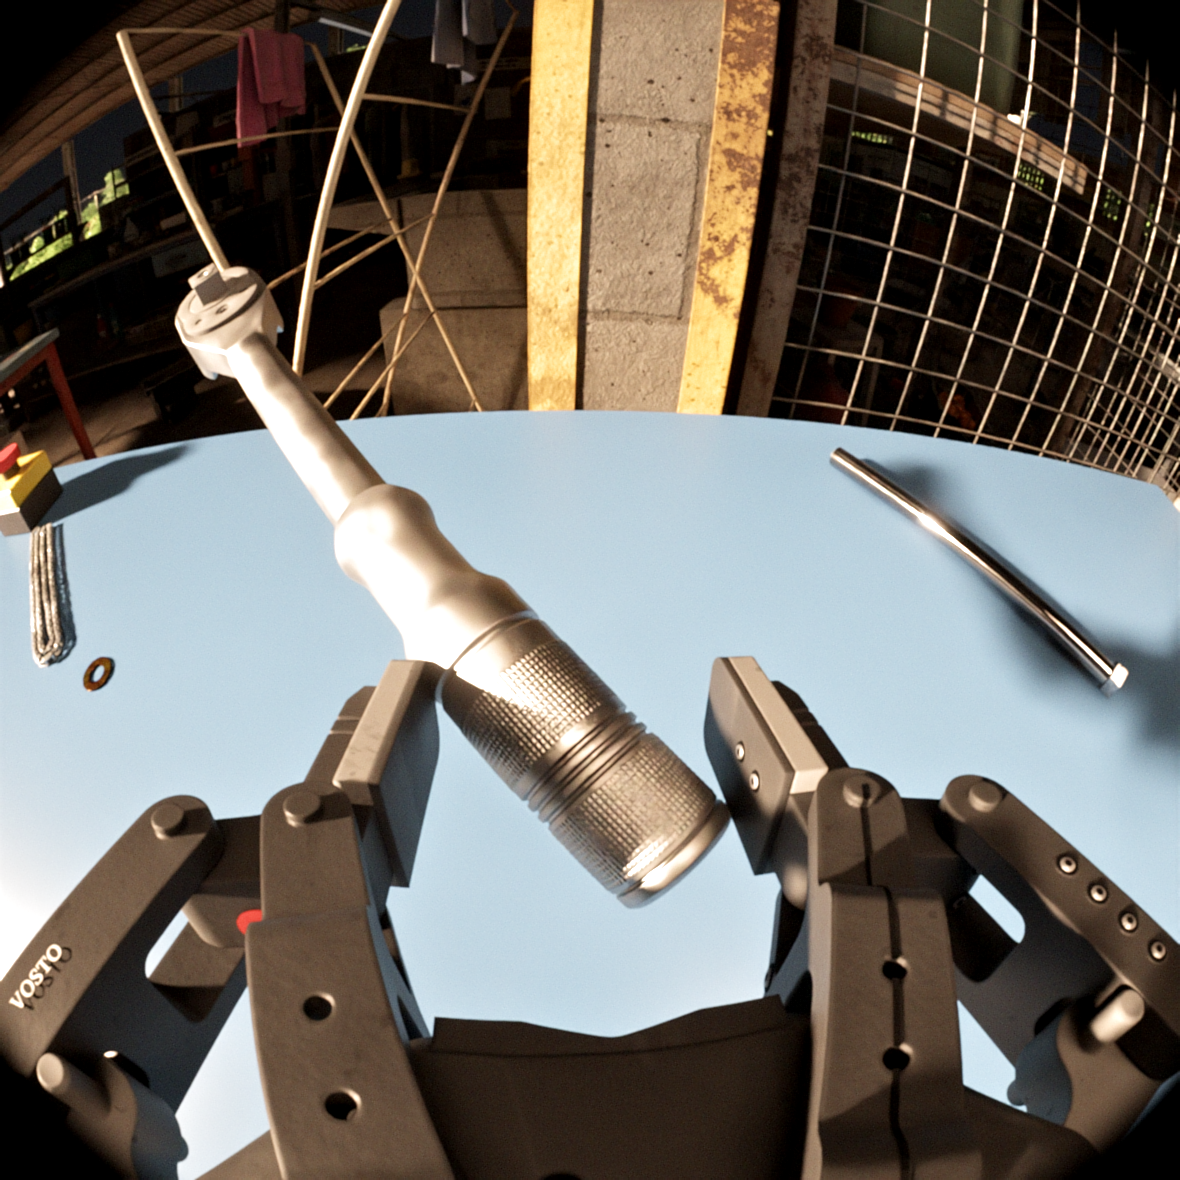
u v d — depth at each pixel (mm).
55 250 25513
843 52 314
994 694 267
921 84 311
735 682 91
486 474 383
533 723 89
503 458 398
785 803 71
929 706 262
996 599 323
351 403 1986
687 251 447
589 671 100
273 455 399
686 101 337
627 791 85
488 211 1022
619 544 338
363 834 60
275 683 253
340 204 1020
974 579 336
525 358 1324
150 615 275
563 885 198
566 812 86
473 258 1108
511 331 1268
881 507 386
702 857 81
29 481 314
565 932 184
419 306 1190
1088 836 196
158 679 244
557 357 527
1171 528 442
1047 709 258
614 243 443
